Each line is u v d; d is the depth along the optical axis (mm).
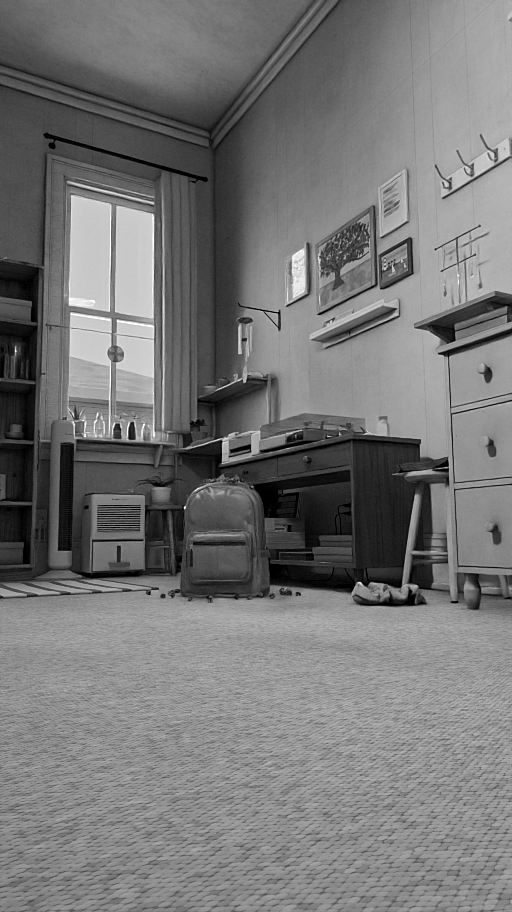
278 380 3999
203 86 4460
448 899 415
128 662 1218
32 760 684
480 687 987
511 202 2537
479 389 2005
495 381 1954
